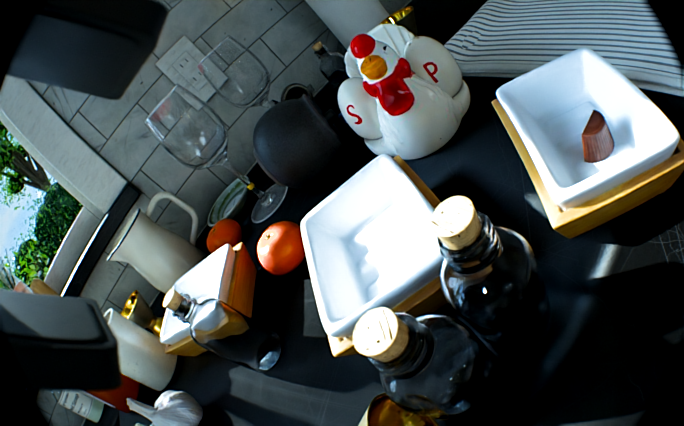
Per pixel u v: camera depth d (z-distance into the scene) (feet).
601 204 0.407
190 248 1.420
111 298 1.566
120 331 0.985
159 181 1.635
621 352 0.342
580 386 0.361
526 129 0.552
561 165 0.542
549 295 0.496
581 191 0.411
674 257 0.344
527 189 0.662
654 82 0.504
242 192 1.677
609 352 0.358
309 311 0.870
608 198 0.402
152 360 1.043
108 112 1.392
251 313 1.006
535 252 0.566
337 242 0.823
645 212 0.429
